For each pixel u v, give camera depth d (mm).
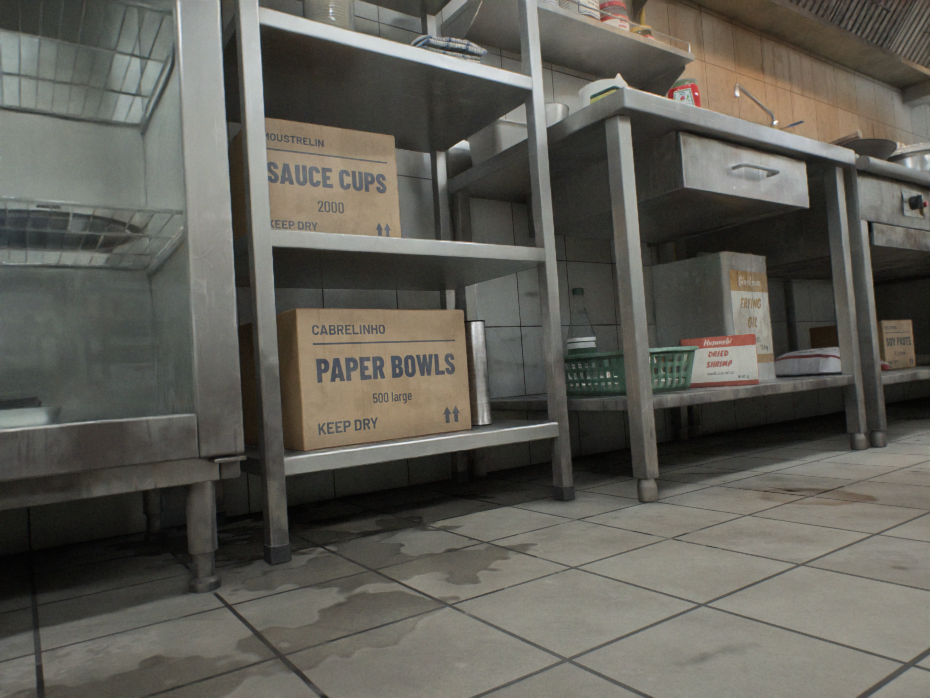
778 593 728
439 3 1651
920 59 3299
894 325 2276
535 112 1360
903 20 3055
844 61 3071
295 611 779
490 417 1384
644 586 782
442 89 1327
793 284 2727
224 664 641
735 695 514
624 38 1908
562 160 1541
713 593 742
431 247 1194
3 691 614
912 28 3123
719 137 1457
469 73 1273
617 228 1288
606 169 1558
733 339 1561
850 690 510
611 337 2097
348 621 734
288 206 1146
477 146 1701
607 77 2157
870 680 523
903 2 2984
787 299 2609
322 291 1558
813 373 1979
